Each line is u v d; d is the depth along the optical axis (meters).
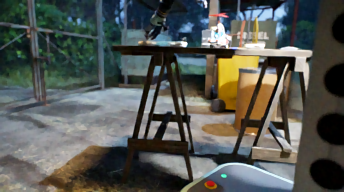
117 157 1.630
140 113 1.222
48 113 2.716
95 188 1.251
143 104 1.211
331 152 0.431
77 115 2.670
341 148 0.419
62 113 2.736
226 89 2.954
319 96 0.434
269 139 2.092
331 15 0.406
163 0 1.036
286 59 1.176
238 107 2.260
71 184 1.282
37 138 1.935
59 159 1.572
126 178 1.325
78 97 3.723
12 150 1.690
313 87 0.440
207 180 0.902
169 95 4.176
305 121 0.457
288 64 1.084
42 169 1.428
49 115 2.634
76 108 2.998
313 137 0.450
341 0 0.394
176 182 1.336
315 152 0.450
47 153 1.658
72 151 1.705
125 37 4.803
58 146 1.786
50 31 3.126
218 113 2.961
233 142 1.989
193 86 5.499
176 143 1.217
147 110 3.014
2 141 1.849
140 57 4.856
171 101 3.645
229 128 2.373
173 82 1.184
